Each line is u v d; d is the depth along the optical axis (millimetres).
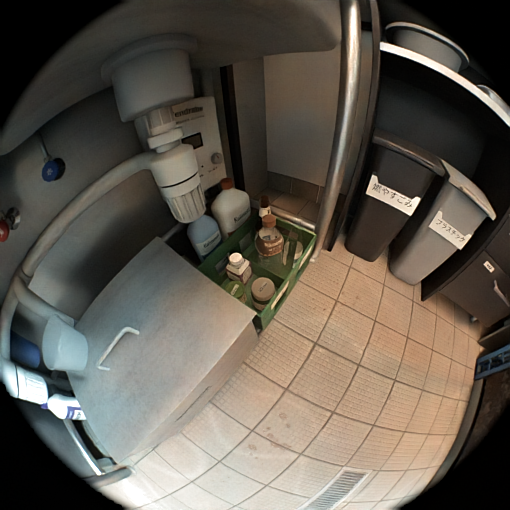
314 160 632
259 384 330
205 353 184
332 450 181
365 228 461
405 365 296
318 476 122
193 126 297
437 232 284
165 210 453
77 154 154
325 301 467
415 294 439
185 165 190
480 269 184
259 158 716
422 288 438
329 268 541
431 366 259
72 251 226
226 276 514
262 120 587
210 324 210
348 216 715
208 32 56
